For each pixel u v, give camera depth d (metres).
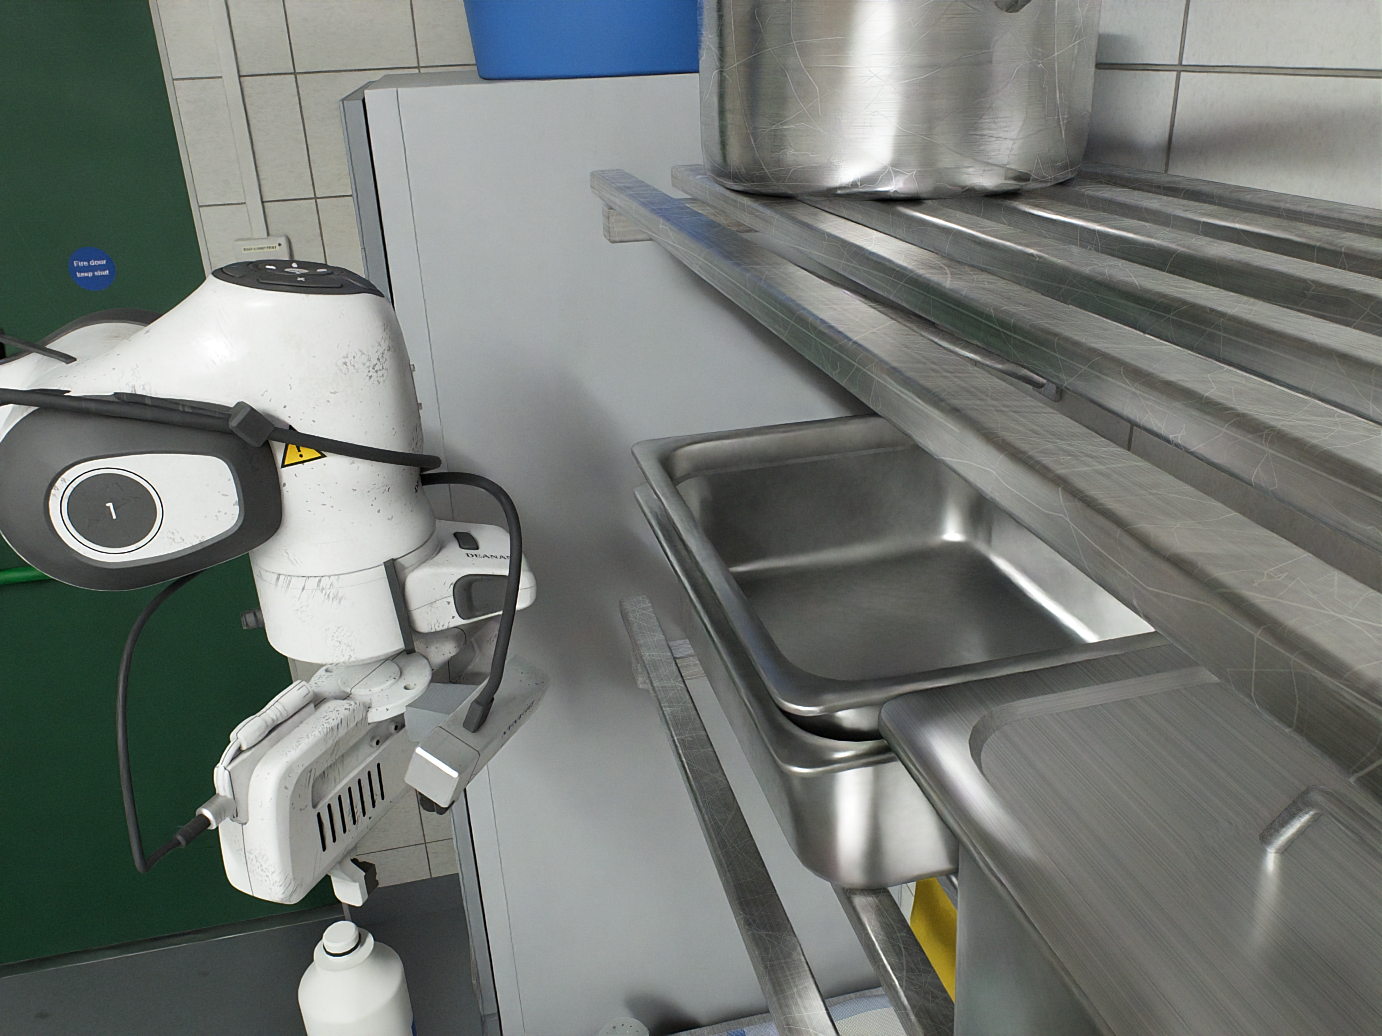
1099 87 0.637
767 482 0.723
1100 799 0.337
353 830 0.526
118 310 0.535
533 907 1.030
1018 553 0.711
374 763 0.536
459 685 0.547
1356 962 0.276
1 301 1.844
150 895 2.369
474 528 0.568
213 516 0.440
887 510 0.752
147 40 1.746
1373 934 0.284
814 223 0.443
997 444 0.203
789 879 1.093
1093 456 0.192
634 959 1.086
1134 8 0.596
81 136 1.776
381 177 0.748
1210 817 0.328
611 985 1.093
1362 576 0.492
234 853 0.487
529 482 0.861
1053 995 0.315
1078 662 0.401
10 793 2.199
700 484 0.711
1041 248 0.376
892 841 0.485
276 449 0.454
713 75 0.521
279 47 1.727
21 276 1.836
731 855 0.531
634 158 0.783
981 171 0.482
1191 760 0.353
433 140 0.746
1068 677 0.392
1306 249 0.382
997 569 0.730
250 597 2.156
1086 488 0.179
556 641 0.923
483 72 0.815
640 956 1.086
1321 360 0.253
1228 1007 0.264
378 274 0.775
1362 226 0.418
